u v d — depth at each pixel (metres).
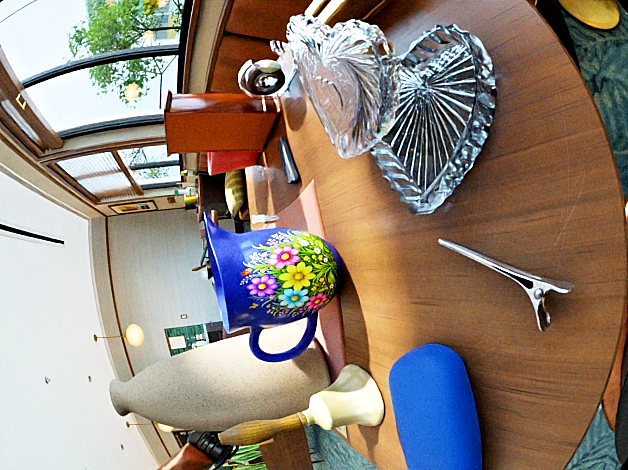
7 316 0.804
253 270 0.212
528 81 0.075
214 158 0.447
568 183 0.070
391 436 0.197
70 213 2.393
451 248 0.139
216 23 0.736
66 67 0.627
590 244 0.061
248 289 0.207
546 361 0.079
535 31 0.056
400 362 0.147
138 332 2.898
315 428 2.375
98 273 3.099
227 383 0.248
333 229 0.273
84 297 2.593
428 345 0.147
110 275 3.181
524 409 0.083
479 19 0.084
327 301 0.253
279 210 0.415
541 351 0.083
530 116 0.082
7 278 0.909
